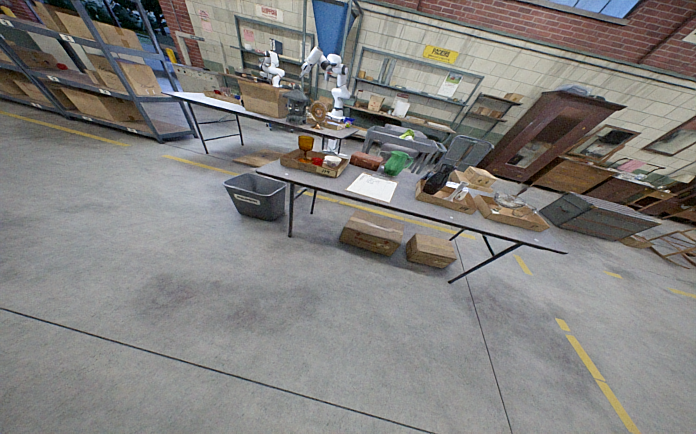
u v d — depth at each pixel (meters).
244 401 0.671
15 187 1.240
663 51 2.717
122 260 0.992
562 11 2.694
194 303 0.896
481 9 2.841
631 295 1.663
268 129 3.634
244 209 1.406
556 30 2.836
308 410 0.686
